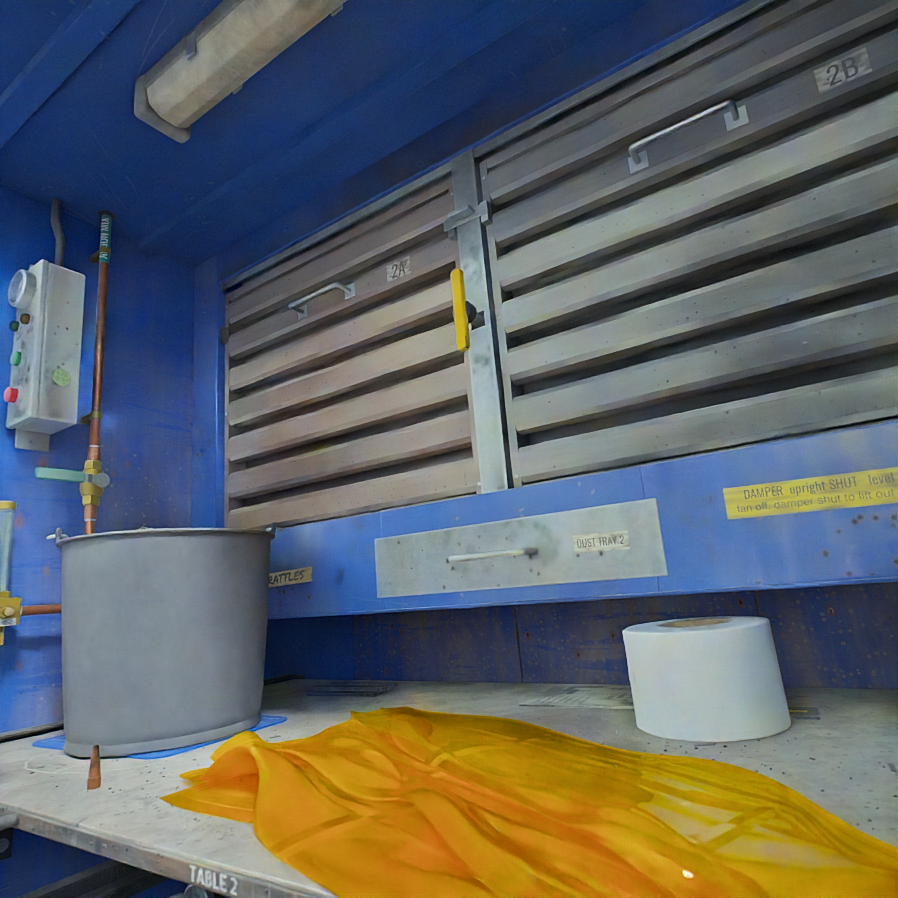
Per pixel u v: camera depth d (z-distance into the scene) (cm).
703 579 66.9
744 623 63.3
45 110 90.8
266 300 121.1
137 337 120.8
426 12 80.2
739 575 64.9
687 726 60.8
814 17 70.6
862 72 66.7
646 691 64.9
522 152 91.5
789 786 46.2
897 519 58.0
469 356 89.6
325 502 103.7
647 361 79.8
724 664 60.4
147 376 121.0
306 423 109.5
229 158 103.5
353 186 108.9
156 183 108.1
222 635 79.5
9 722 91.3
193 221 115.8
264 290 122.0
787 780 47.5
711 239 73.4
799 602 101.2
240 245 126.1
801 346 66.2
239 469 122.3
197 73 79.9
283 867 39.2
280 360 115.9
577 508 76.3
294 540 104.2
